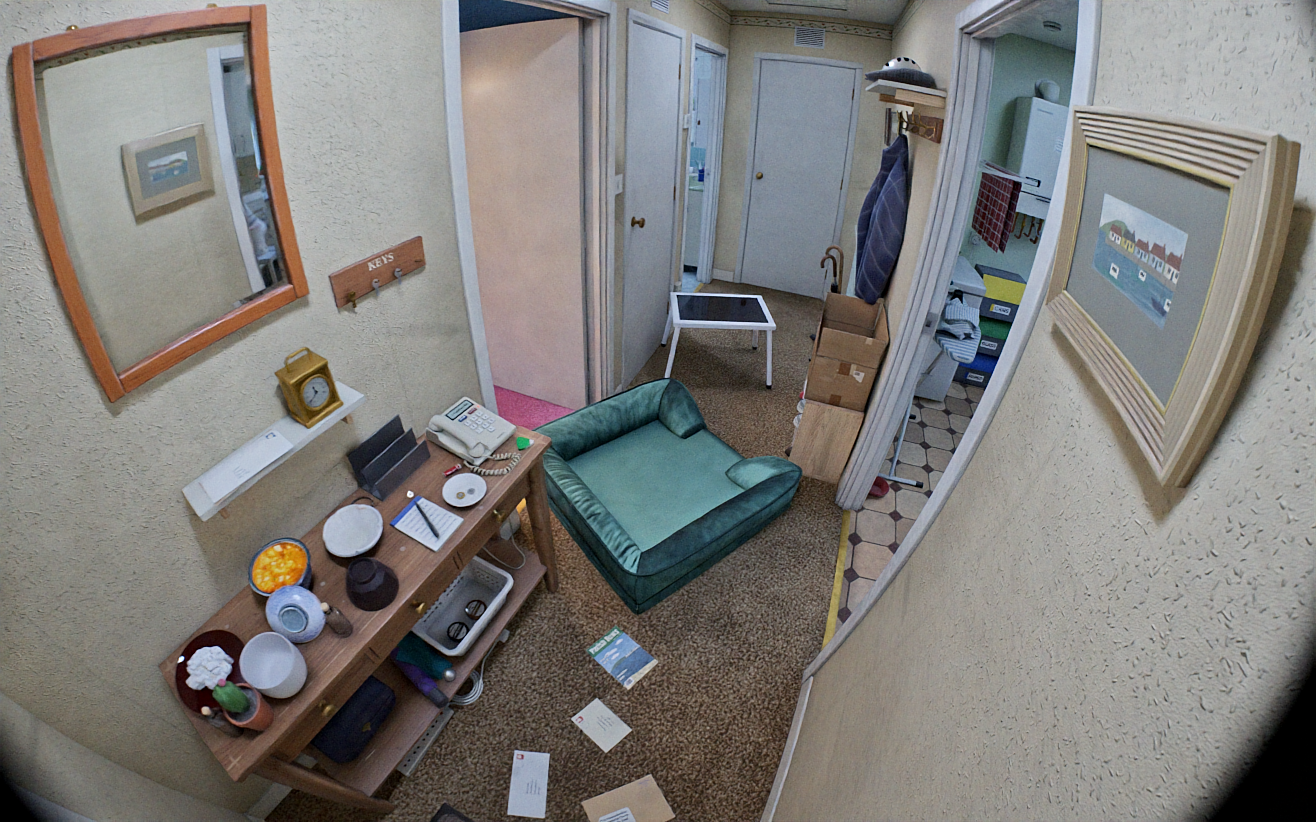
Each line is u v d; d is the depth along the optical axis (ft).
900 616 2.436
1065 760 0.548
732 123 11.934
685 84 8.573
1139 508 0.775
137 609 1.556
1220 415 0.513
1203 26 0.497
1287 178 0.272
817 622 4.722
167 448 1.886
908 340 4.956
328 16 2.279
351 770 2.500
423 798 2.760
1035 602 1.136
